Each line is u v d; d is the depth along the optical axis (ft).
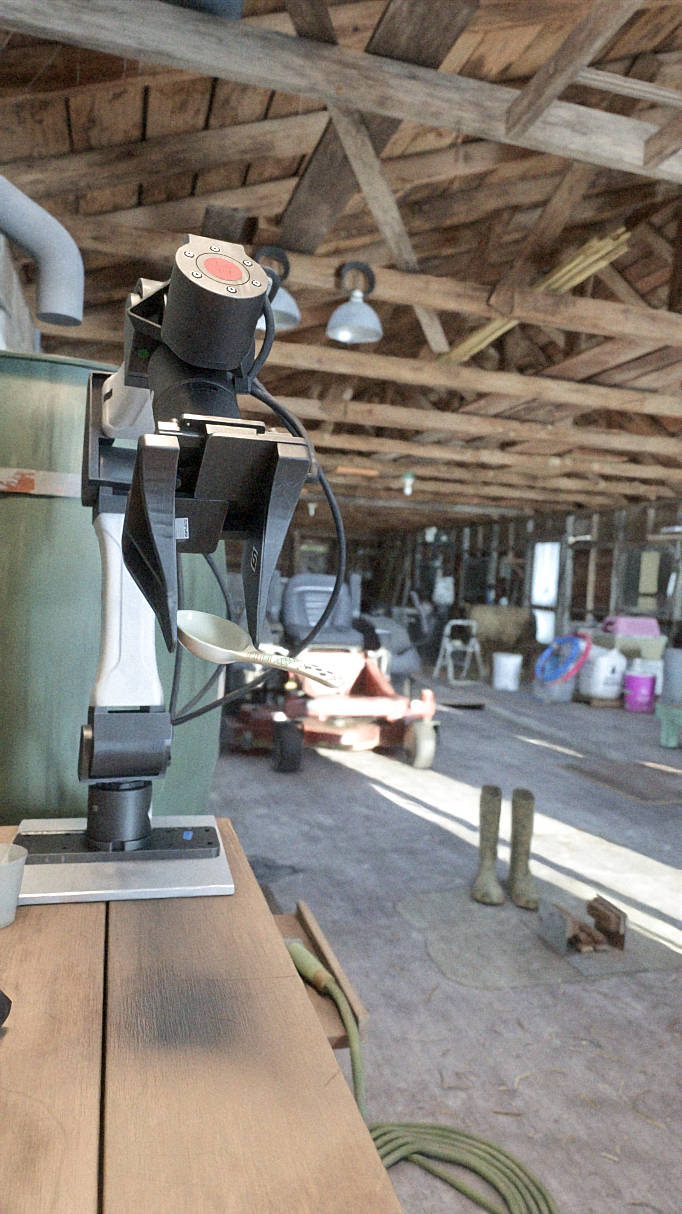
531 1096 5.967
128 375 1.967
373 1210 1.213
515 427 19.856
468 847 11.513
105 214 11.375
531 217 17.617
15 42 7.313
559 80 5.129
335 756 16.880
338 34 8.209
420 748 15.863
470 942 8.469
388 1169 5.155
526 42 10.183
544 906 8.628
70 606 3.202
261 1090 1.480
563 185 11.183
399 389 39.413
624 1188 5.097
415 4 5.710
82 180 9.563
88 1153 1.301
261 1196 1.228
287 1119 1.405
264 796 13.588
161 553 1.477
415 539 59.193
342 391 18.610
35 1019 1.673
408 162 12.597
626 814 13.639
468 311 10.944
